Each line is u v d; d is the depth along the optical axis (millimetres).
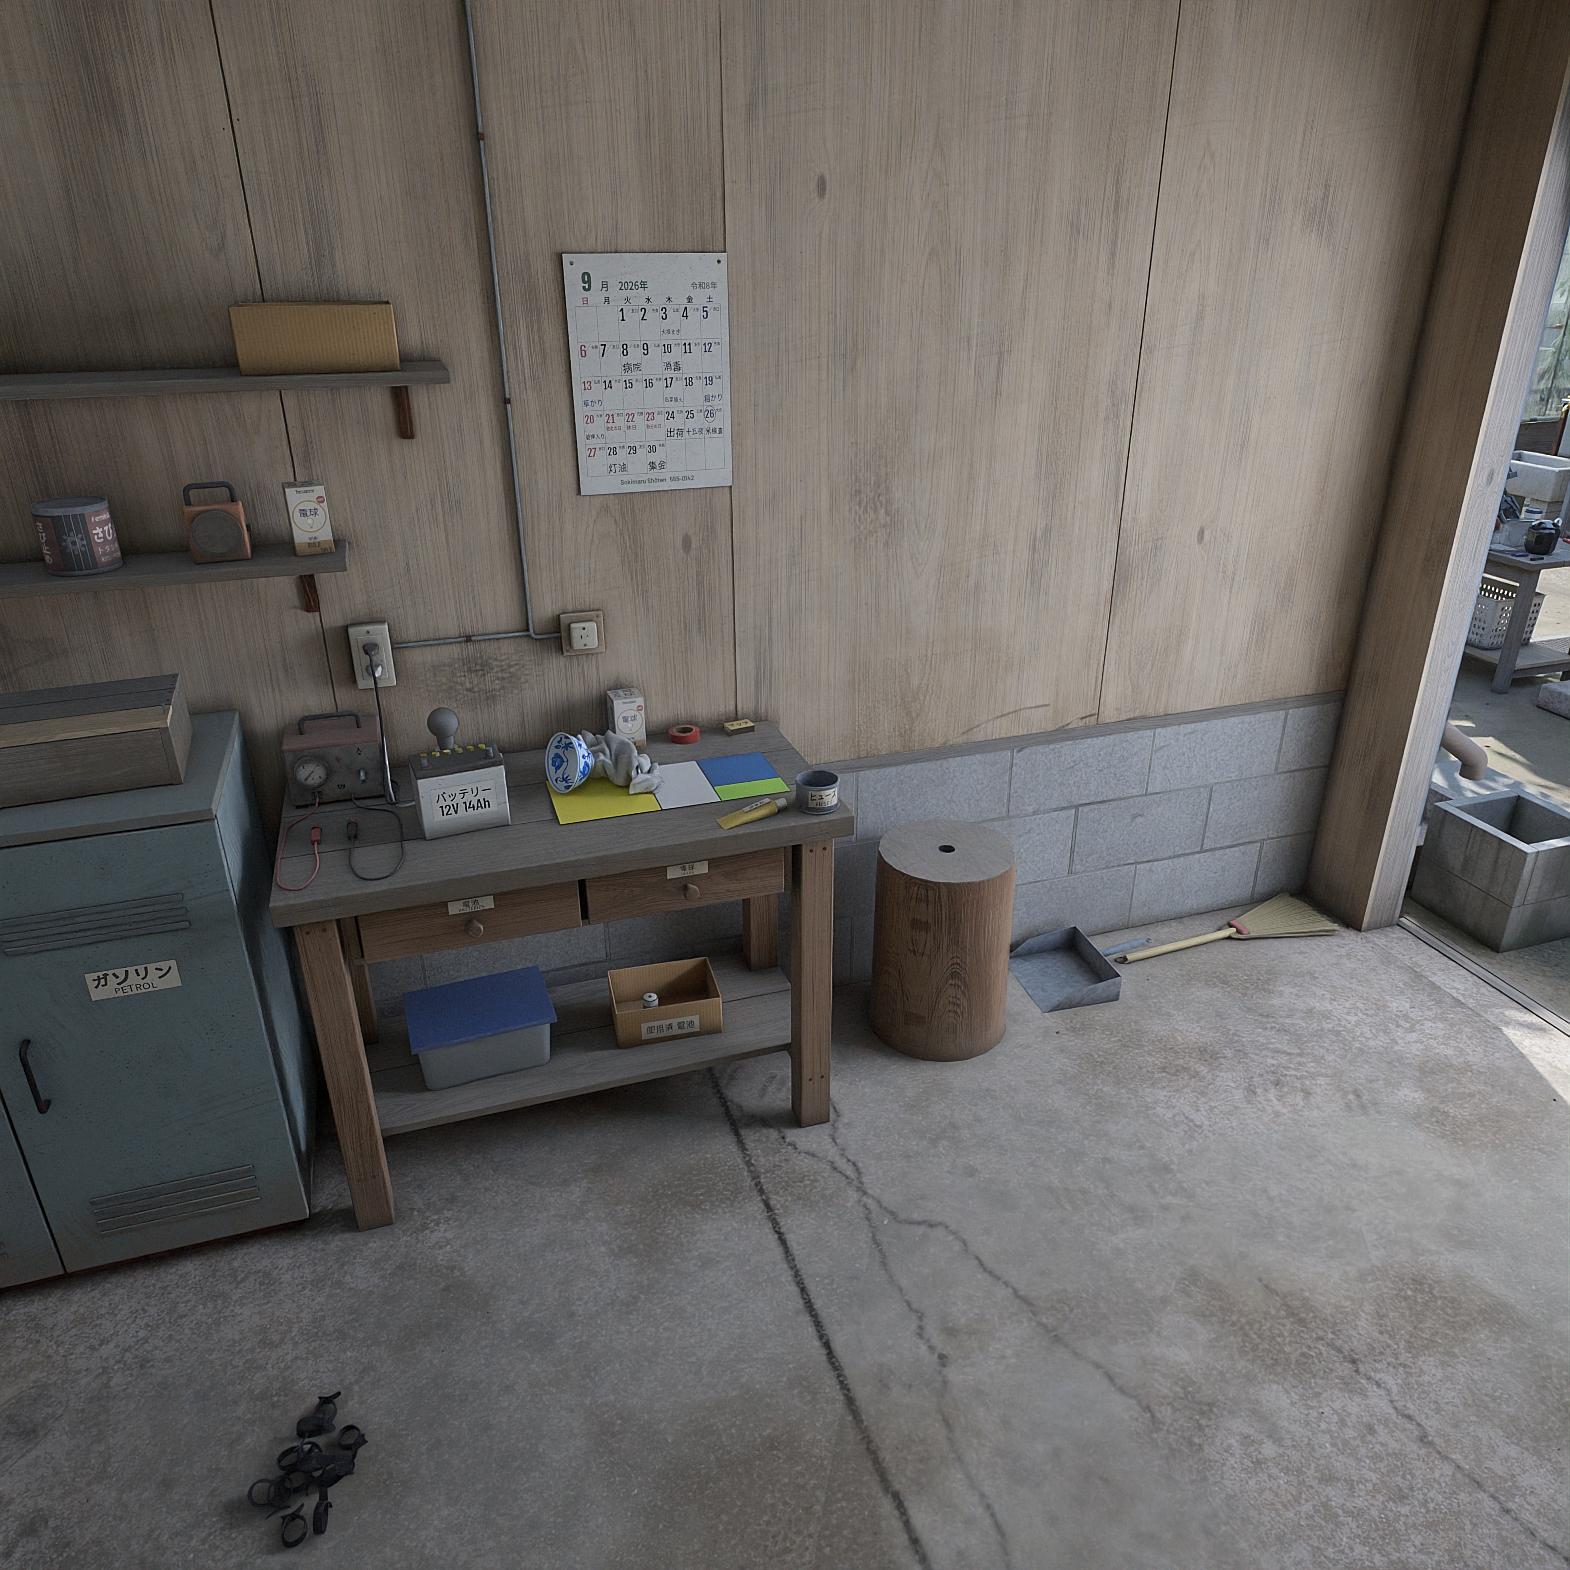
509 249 2016
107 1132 1947
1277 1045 2680
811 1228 2187
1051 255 2326
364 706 2249
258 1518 1692
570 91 1950
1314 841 3236
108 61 1744
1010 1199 2251
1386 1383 1885
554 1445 1793
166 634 2085
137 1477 1750
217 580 1921
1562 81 2291
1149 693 2846
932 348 2324
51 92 1737
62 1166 1946
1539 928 3030
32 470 1921
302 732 2142
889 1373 1905
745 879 2139
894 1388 1880
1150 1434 1806
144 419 1943
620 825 2079
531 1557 1640
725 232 2116
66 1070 1881
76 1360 1935
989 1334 1973
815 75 2059
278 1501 1715
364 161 1897
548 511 2213
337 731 2158
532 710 2361
